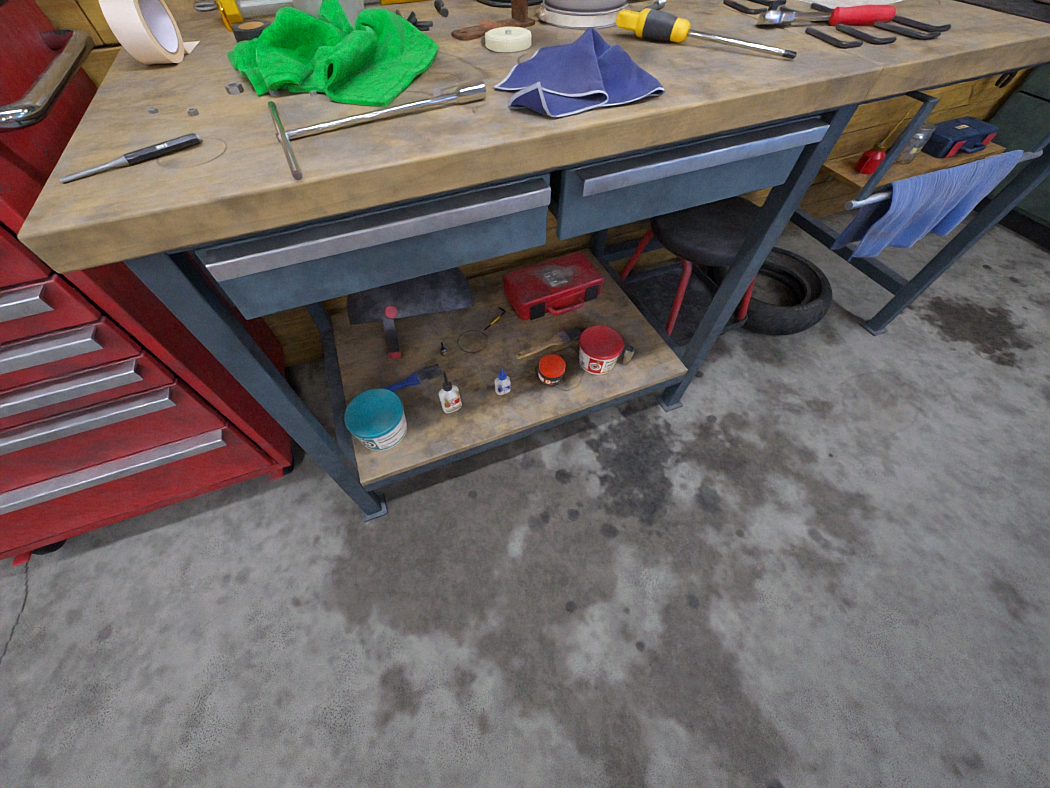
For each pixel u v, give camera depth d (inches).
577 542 40.42
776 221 28.86
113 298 22.48
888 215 29.23
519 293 46.33
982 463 44.49
